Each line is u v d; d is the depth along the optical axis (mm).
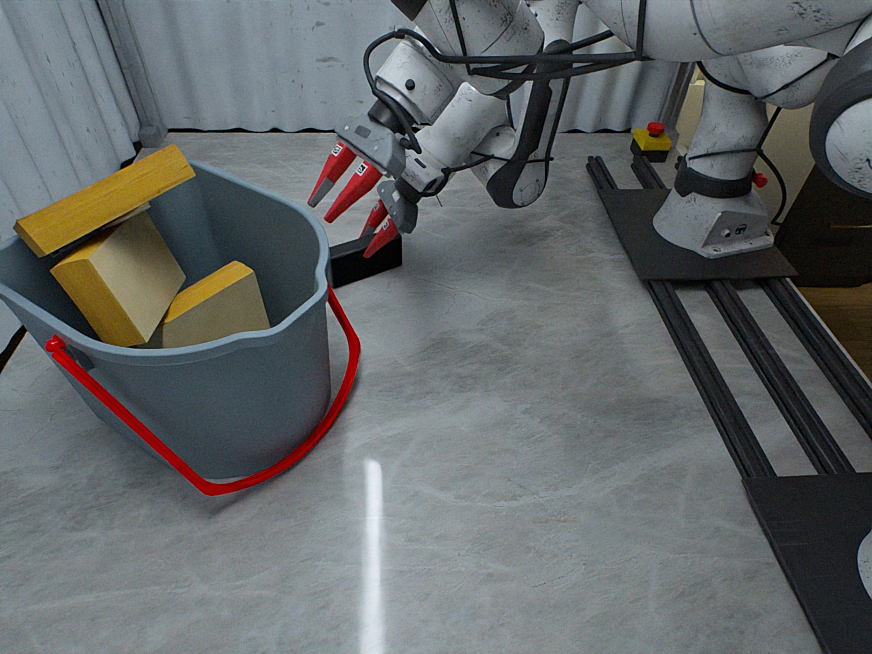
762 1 350
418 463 749
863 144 315
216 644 588
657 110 1445
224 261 872
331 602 621
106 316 604
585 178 1294
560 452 770
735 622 623
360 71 1332
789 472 761
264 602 619
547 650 596
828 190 1966
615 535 689
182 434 640
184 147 1325
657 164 1354
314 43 1273
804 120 1700
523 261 1066
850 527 669
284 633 598
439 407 816
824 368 887
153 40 1251
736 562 671
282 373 632
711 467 762
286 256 777
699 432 802
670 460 767
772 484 706
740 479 751
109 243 619
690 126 1694
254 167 1273
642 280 989
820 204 2007
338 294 981
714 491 736
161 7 1210
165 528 673
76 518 678
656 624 618
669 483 742
